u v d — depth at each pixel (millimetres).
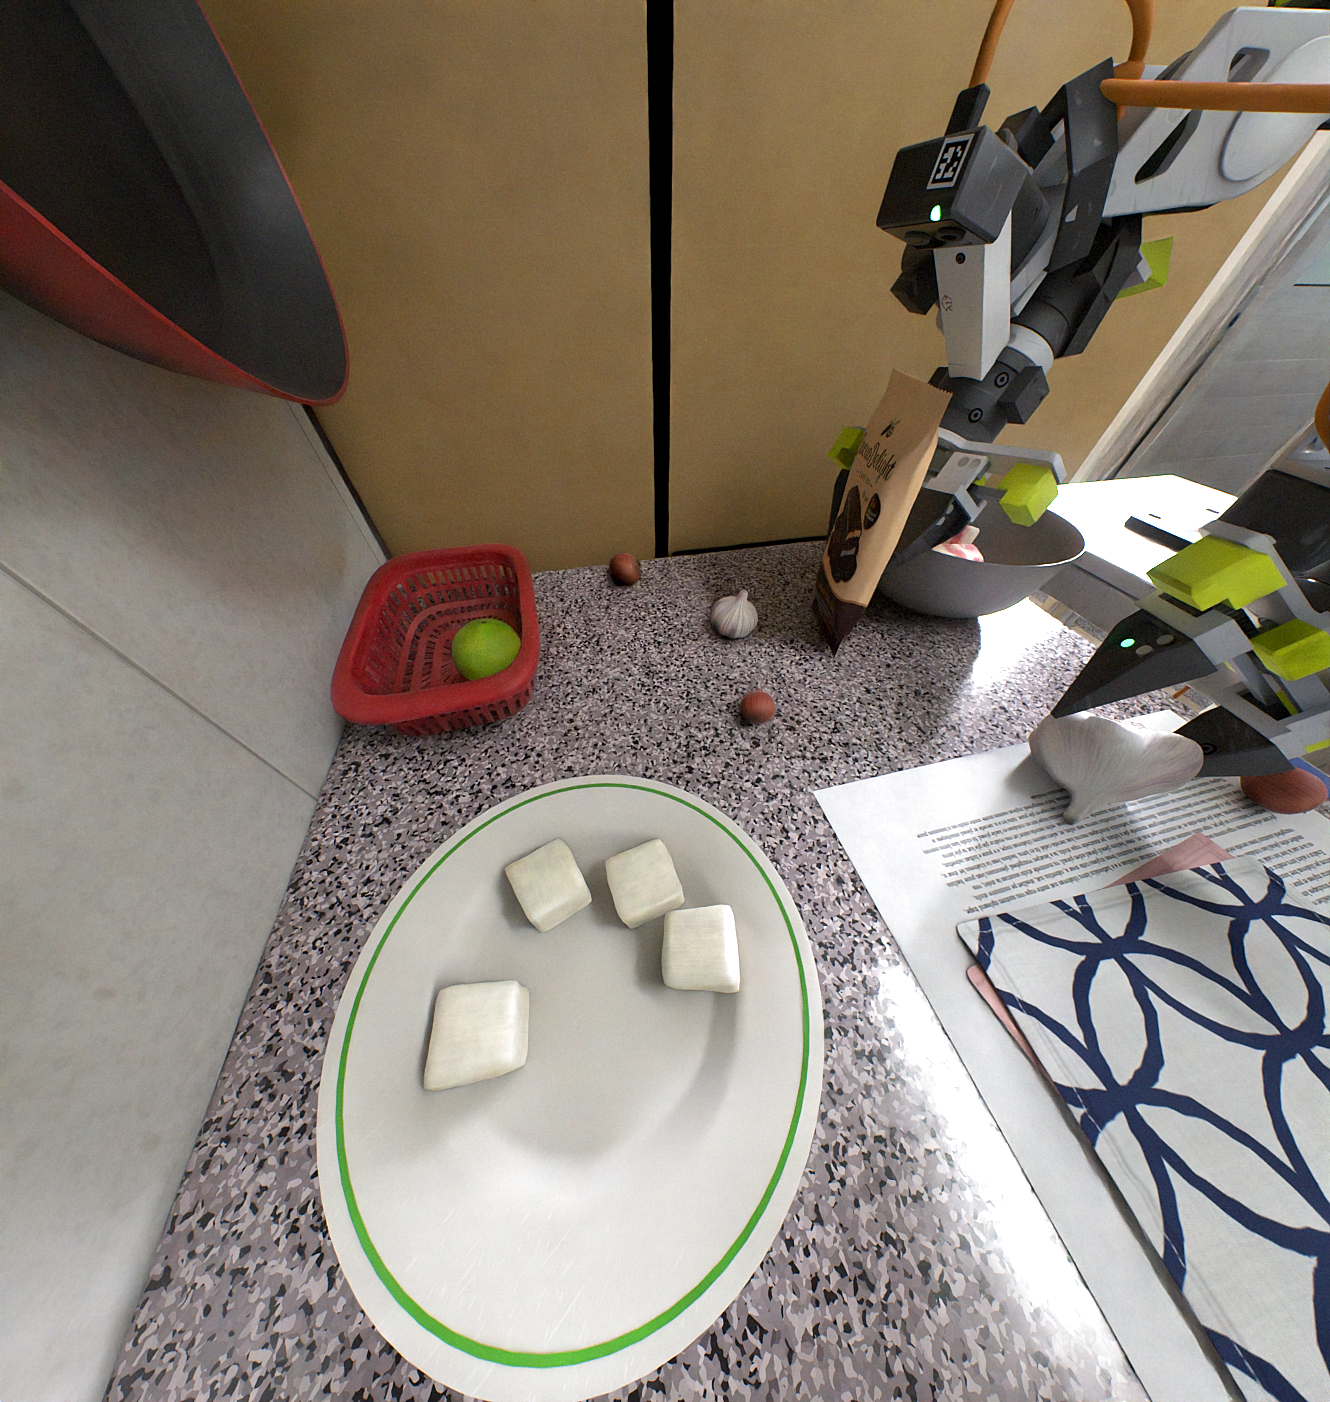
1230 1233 135
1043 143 202
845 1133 153
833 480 468
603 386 352
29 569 135
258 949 191
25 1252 109
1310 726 205
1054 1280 131
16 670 128
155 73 180
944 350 397
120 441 172
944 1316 126
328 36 215
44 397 148
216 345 185
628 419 375
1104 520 444
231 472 228
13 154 128
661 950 187
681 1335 111
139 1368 119
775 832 233
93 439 162
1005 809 244
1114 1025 171
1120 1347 123
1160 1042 168
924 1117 156
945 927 200
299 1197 141
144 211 169
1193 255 389
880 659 336
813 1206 141
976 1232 138
